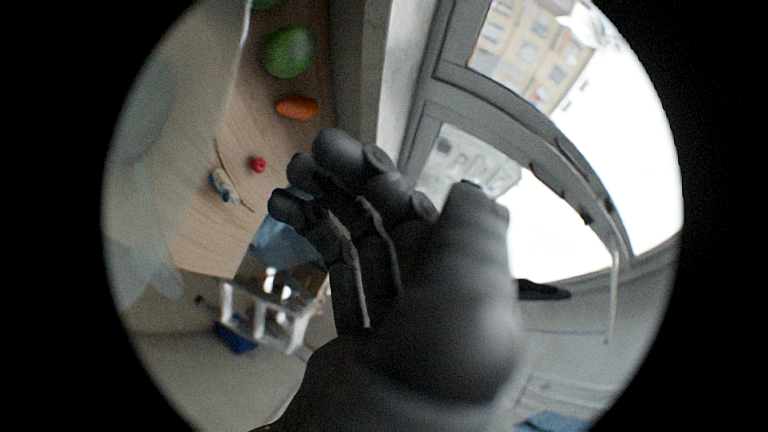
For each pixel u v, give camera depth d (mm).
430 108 319
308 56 108
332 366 51
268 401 425
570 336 531
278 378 728
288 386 704
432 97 284
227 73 75
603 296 409
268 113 169
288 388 681
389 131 265
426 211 72
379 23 86
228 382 332
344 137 61
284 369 892
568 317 654
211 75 58
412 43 145
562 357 476
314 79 208
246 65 90
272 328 1459
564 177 254
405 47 138
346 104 300
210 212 137
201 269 131
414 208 68
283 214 77
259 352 889
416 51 172
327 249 93
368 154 66
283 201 77
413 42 145
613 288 149
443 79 248
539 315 975
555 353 564
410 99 284
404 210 71
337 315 79
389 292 72
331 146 58
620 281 286
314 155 59
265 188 235
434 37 172
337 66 221
